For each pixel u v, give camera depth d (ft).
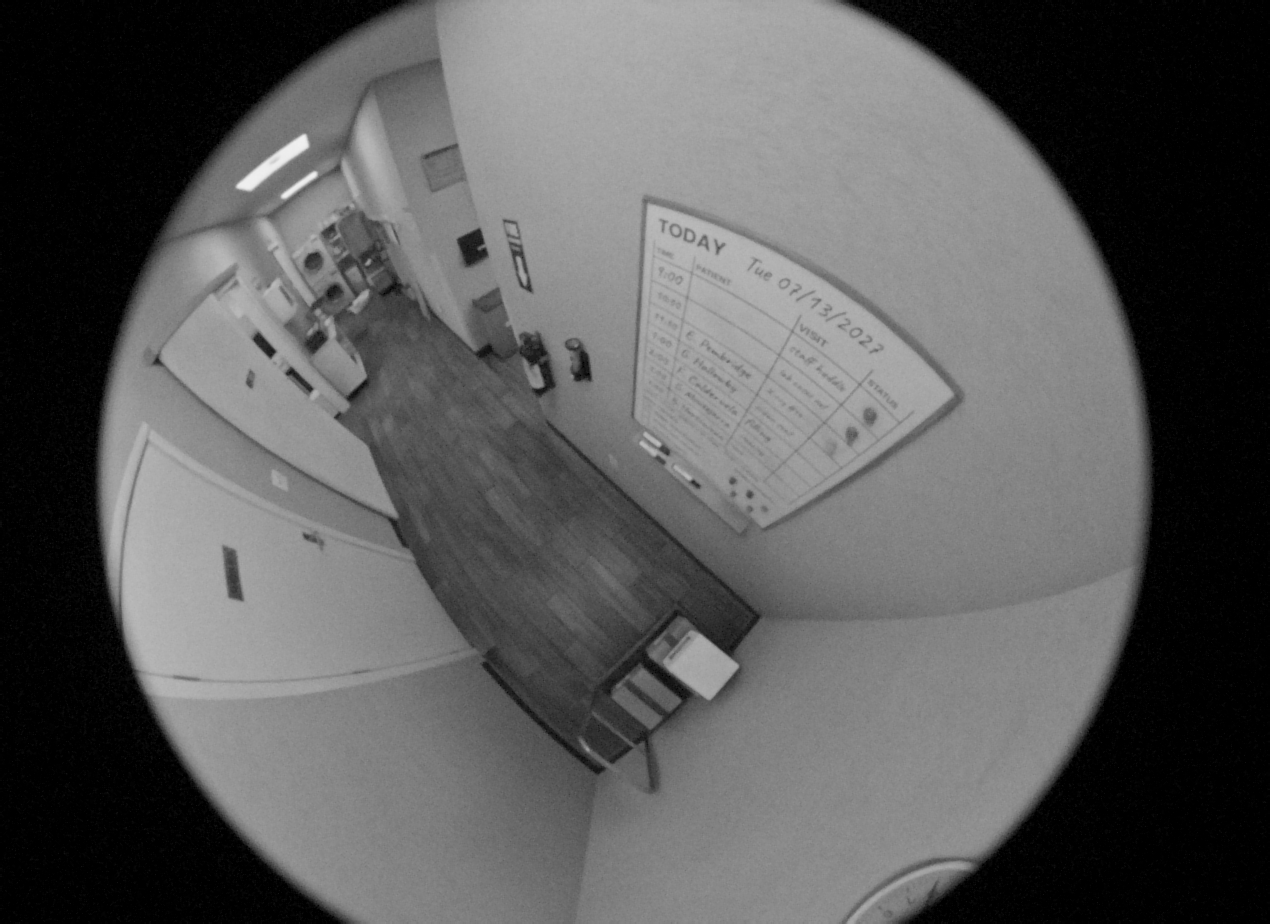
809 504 2.261
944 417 0.938
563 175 1.492
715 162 0.898
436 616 5.170
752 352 1.733
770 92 0.394
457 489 6.883
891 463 1.407
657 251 1.623
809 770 1.462
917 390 0.988
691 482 3.375
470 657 4.935
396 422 7.716
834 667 2.462
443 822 1.219
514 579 6.094
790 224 0.951
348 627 2.635
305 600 2.148
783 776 1.619
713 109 0.617
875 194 0.534
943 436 0.994
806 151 0.579
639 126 0.889
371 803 0.837
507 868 1.032
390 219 5.069
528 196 1.880
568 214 1.835
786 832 0.951
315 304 6.975
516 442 7.400
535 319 3.737
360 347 9.459
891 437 1.285
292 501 2.859
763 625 5.090
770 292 1.319
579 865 1.521
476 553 6.285
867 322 1.008
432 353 8.866
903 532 1.583
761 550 3.611
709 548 5.052
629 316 2.400
